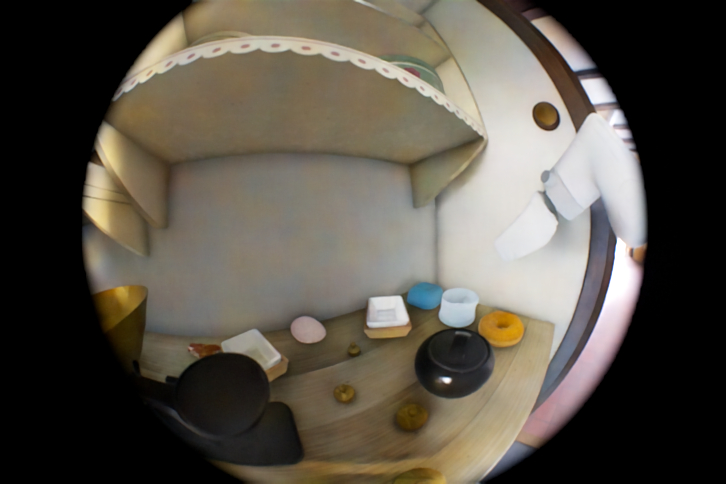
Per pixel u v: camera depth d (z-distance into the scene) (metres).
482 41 0.194
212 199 0.245
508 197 0.320
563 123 0.125
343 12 0.133
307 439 0.069
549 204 0.134
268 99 0.144
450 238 0.514
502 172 0.324
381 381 0.177
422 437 0.069
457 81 0.268
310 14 0.124
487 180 0.370
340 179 0.387
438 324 0.304
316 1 0.091
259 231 0.300
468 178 0.426
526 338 0.160
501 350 0.167
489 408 0.074
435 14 0.247
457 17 0.190
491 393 0.097
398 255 0.477
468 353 0.127
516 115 0.237
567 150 0.073
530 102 0.184
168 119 0.076
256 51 0.068
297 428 0.083
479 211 0.407
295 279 0.337
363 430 0.091
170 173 0.178
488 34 0.158
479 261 0.416
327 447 0.061
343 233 0.393
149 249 0.148
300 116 0.201
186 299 0.199
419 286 0.434
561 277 0.182
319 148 0.329
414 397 0.137
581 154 0.051
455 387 0.098
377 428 0.093
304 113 0.195
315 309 0.357
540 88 0.137
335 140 0.301
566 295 0.160
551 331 0.132
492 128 0.315
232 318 0.257
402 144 0.340
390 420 0.104
